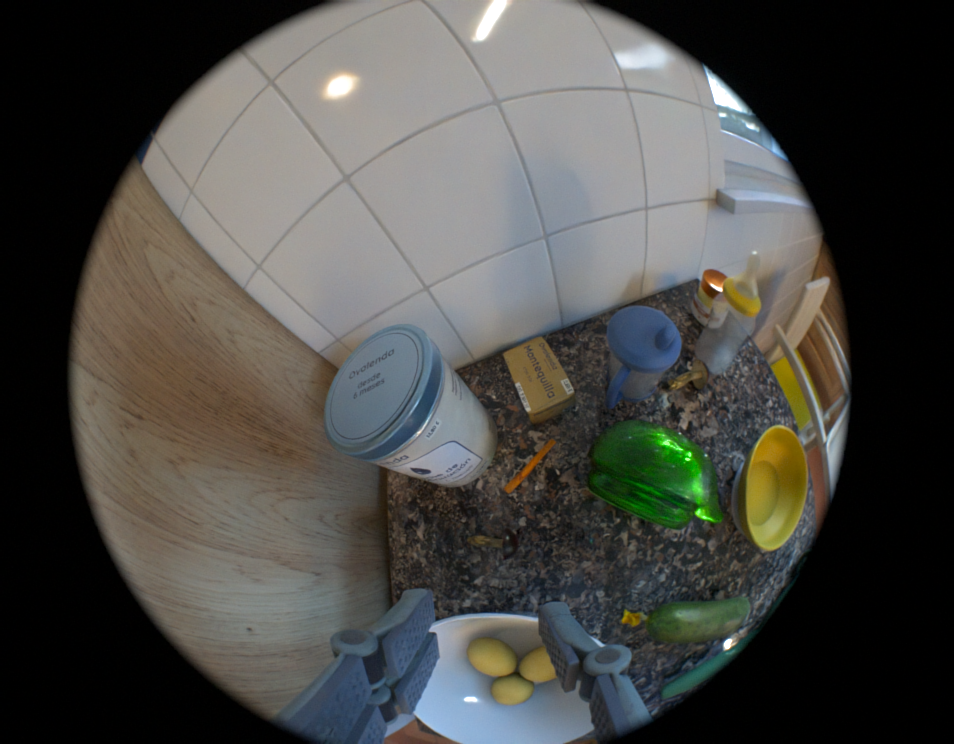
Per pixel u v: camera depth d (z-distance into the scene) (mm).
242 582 90
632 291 278
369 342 221
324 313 261
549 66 65
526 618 101
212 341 153
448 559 224
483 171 160
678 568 107
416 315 287
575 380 277
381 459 164
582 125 113
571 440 242
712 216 151
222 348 164
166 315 96
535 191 176
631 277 258
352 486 283
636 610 105
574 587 153
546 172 159
